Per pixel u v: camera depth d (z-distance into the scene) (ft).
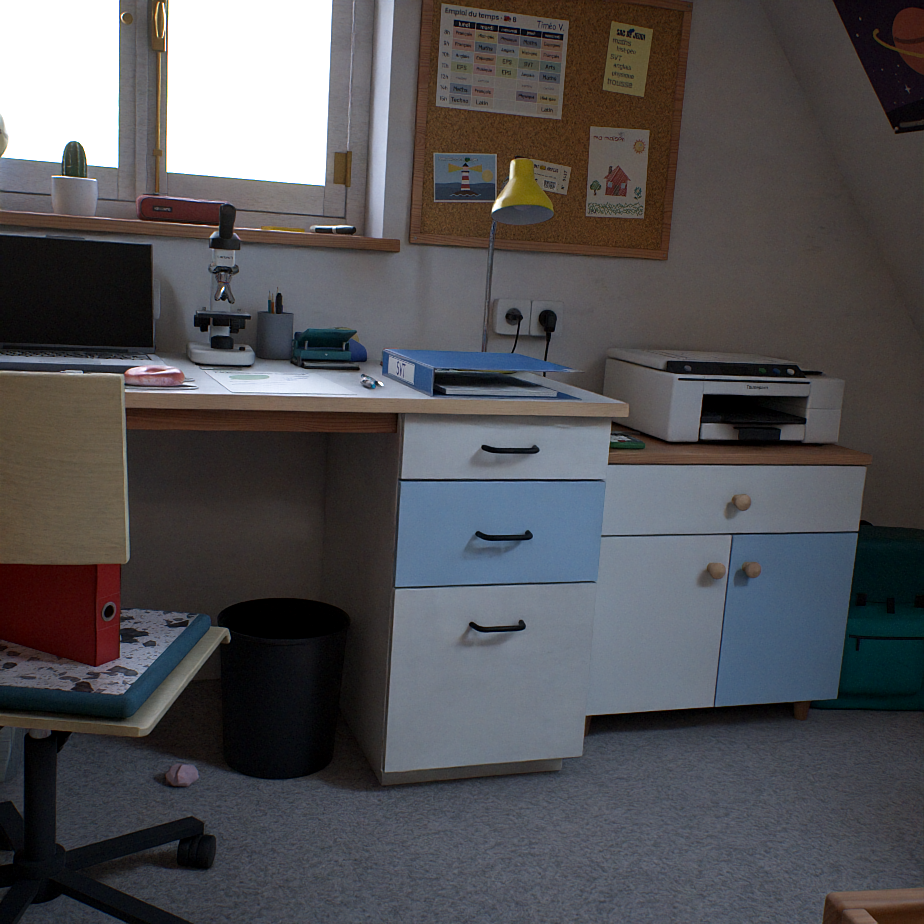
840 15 8.204
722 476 7.679
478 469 6.621
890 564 8.496
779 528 7.899
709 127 8.955
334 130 8.619
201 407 5.963
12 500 4.139
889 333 9.840
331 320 8.311
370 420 6.482
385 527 6.779
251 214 8.538
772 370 8.106
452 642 6.778
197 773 6.895
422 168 8.254
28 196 8.047
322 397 6.153
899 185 8.867
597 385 9.074
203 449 8.199
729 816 6.939
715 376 7.860
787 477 7.841
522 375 7.945
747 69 8.963
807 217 9.377
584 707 7.146
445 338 8.607
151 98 8.181
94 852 5.469
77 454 4.112
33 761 5.121
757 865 6.394
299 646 6.831
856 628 8.522
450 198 8.375
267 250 8.076
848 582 8.168
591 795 7.084
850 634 8.523
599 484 6.885
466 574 6.723
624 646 7.690
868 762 7.854
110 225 7.632
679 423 7.837
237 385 6.328
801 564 8.013
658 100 8.739
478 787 7.088
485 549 6.731
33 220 7.481
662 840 6.594
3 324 6.973
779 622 8.048
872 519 10.155
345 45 8.529
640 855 6.411
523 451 6.556
